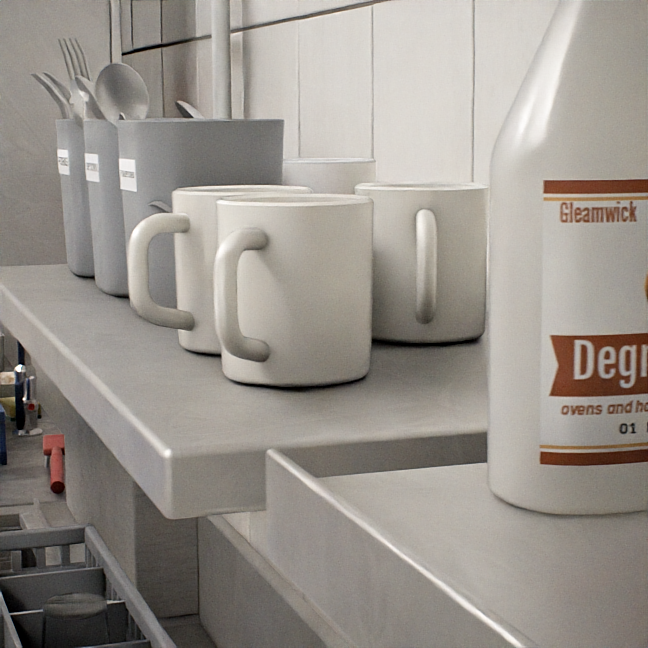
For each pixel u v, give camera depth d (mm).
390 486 530
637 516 488
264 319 712
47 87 1230
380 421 641
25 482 2508
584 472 485
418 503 507
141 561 1813
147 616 1395
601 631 381
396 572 414
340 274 713
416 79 1104
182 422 642
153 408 673
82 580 1585
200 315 812
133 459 653
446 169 1059
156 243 926
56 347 871
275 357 713
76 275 1229
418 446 625
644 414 486
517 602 404
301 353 712
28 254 1693
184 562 1831
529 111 482
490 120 984
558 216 473
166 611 1832
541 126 476
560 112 474
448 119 1051
